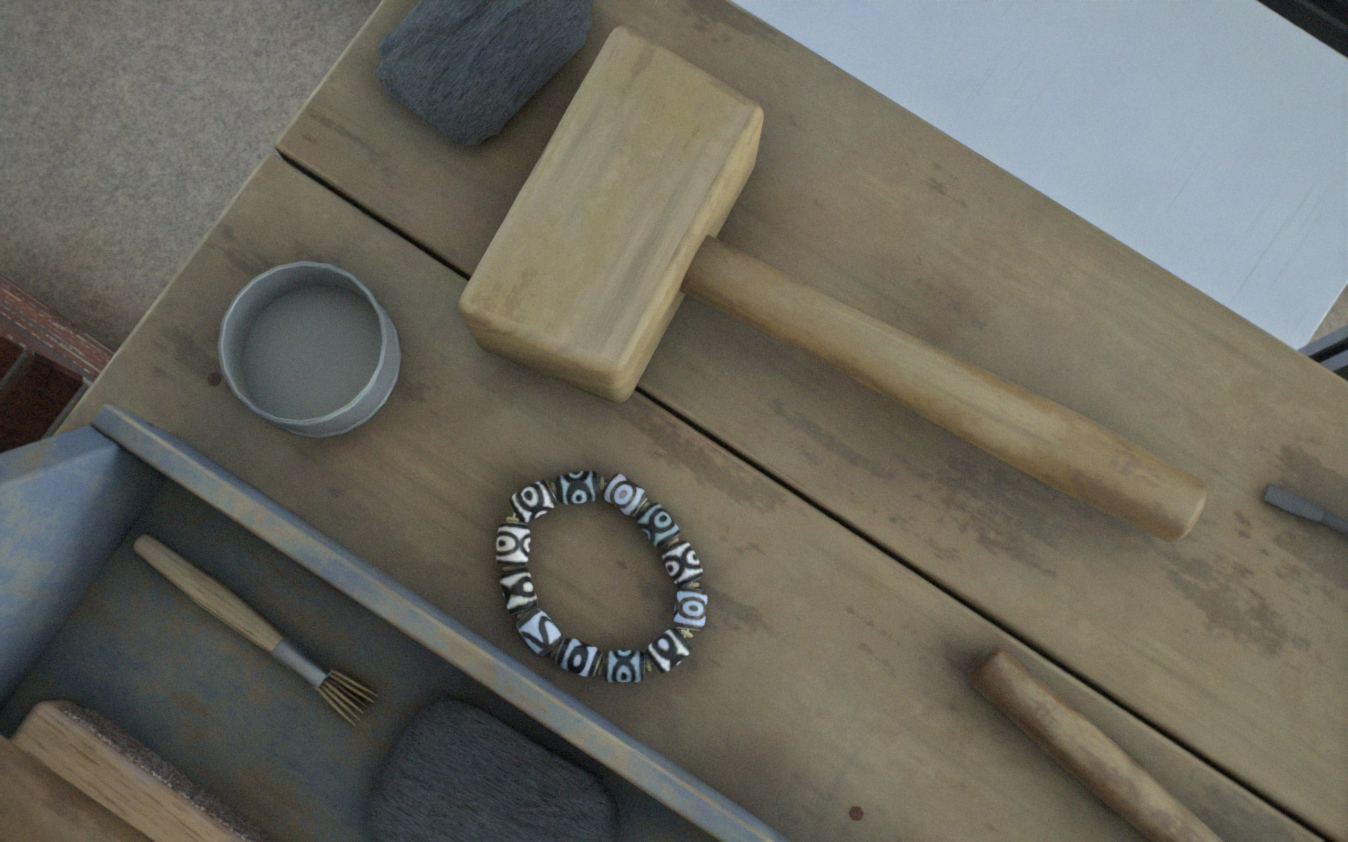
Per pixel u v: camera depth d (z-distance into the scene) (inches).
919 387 20.90
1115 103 45.25
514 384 22.52
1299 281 44.24
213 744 21.15
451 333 22.67
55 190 54.28
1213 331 22.71
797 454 22.34
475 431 22.39
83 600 21.52
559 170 20.67
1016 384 22.55
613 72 20.94
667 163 20.70
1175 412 22.48
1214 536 22.13
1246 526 22.16
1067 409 20.93
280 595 21.54
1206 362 22.62
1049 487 22.26
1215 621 21.90
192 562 21.62
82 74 55.11
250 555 21.65
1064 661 21.82
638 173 20.67
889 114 23.33
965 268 22.88
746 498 22.22
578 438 22.38
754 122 20.86
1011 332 22.70
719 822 18.70
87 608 21.50
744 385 22.53
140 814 19.95
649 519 21.69
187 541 21.68
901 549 22.09
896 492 22.24
